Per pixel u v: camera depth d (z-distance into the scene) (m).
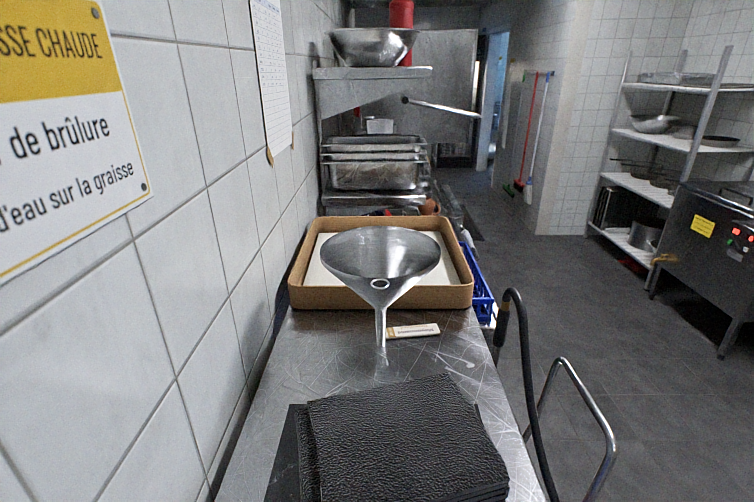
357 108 2.089
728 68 3.017
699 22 3.288
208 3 0.463
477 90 6.475
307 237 0.937
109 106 0.284
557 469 1.825
